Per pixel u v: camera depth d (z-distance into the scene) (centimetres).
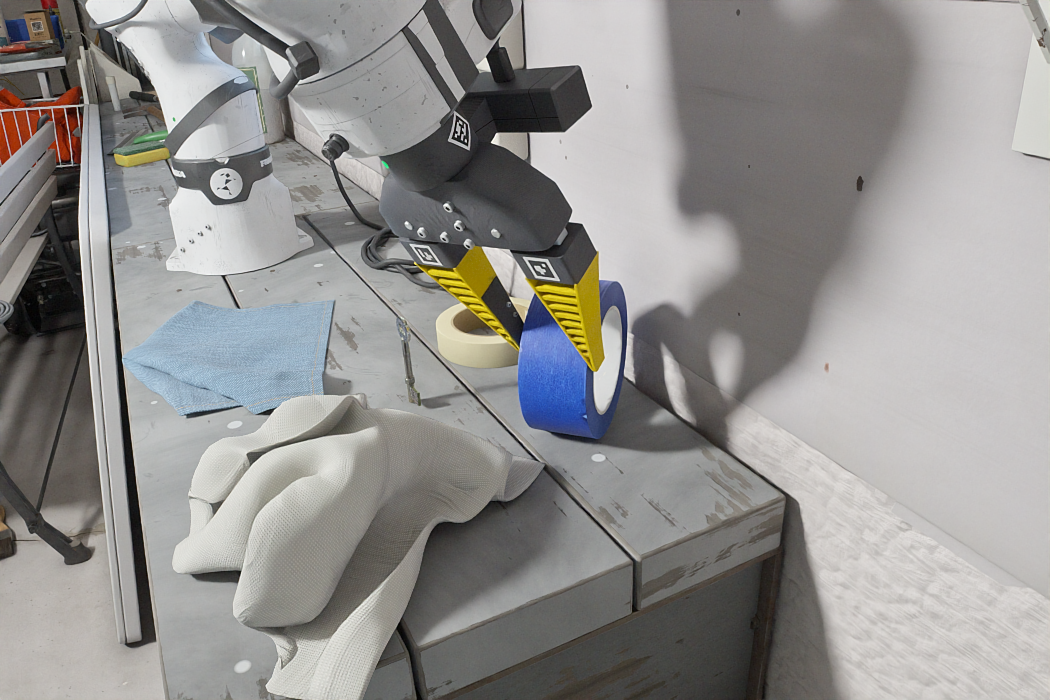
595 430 58.0
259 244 98.0
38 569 163.3
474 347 71.0
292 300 88.7
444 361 73.8
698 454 58.0
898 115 38.9
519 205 41.5
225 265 96.9
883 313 42.9
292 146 167.6
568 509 52.9
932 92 36.9
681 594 51.9
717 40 49.2
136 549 168.2
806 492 52.5
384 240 105.0
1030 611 39.1
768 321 51.5
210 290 92.9
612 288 57.9
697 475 55.6
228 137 92.2
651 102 56.9
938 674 45.8
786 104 45.5
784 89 45.3
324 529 42.9
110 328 118.9
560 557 48.7
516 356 71.7
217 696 40.1
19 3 435.7
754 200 49.9
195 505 51.9
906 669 47.9
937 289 39.4
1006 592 40.2
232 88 91.0
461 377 70.6
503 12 41.5
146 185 143.2
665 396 65.4
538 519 52.1
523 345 55.2
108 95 254.8
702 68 51.1
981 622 42.1
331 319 83.4
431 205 44.5
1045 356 35.1
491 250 90.8
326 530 43.0
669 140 56.2
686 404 62.9
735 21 47.4
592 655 51.9
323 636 43.4
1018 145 33.2
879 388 44.5
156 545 51.3
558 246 43.8
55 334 275.4
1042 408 35.8
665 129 56.3
